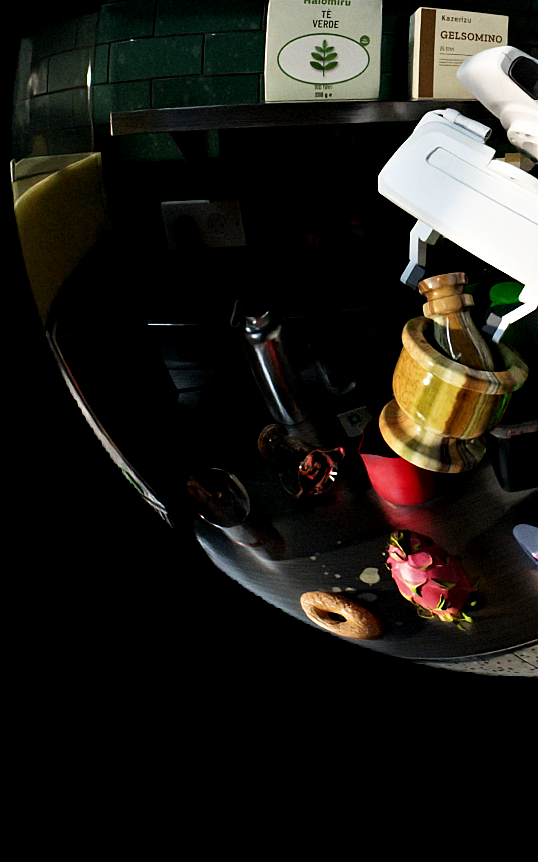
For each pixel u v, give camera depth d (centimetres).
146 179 36.7
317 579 13.1
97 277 18.4
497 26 51.3
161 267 38.3
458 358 21.1
